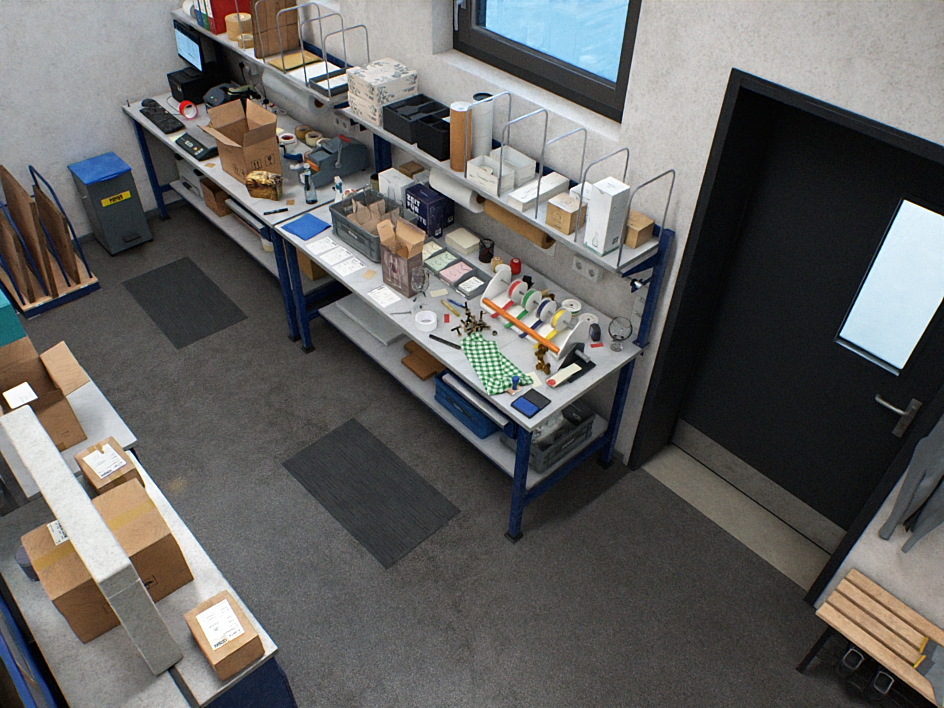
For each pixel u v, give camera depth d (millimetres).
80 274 5072
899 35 2133
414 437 4206
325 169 4347
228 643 2344
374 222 3881
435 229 3995
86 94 4956
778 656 3321
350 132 4569
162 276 5215
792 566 3658
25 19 4482
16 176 4927
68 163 5115
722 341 3586
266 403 4367
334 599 3476
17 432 2351
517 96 3410
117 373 4517
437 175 3690
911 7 2077
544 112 3331
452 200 4045
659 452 4168
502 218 3486
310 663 3252
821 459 3464
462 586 3541
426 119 3571
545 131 3293
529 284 3706
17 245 4577
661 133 2915
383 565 3608
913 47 2121
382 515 3815
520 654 3305
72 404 3350
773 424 3586
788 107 2805
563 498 3926
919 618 2990
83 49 4795
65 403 3036
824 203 2875
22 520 2805
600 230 2944
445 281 3744
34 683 3009
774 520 3853
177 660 2420
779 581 3596
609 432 3909
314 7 4297
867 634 2936
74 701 2326
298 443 4154
